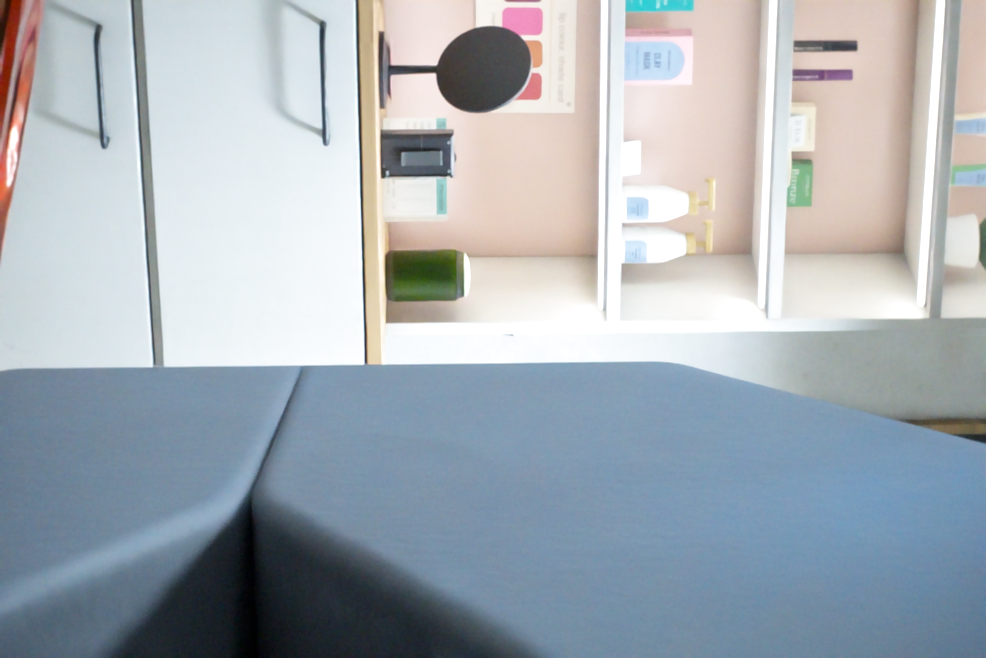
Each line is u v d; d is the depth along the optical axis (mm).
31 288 3723
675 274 4079
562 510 60
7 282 3718
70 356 3769
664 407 76
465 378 82
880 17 3987
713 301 3987
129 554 58
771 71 3787
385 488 63
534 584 53
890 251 4149
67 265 3709
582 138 4061
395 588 54
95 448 70
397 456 68
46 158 3641
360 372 84
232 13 3558
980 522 58
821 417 74
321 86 3565
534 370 84
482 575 54
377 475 65
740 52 4007
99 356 3770
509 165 4077
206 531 61
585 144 4065
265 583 62
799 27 3991
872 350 4243
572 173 4085
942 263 3895
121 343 3762
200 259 3709
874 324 3935
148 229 3709
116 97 3606
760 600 51
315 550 58
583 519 59
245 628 64
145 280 3721
